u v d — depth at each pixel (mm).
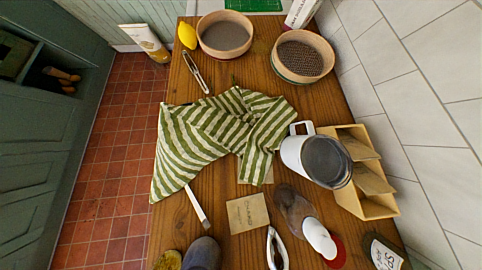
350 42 330
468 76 169
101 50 1208
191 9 526
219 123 243
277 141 279
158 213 248
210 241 215
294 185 276
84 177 1004
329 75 378
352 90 333
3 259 634
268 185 273
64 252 851
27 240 713
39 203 768
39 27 812
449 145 187
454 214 187
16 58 738
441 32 188
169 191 249
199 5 531
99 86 1221
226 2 540
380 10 261
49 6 867
